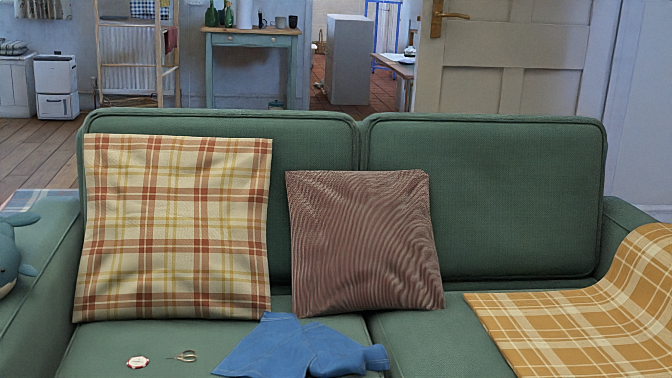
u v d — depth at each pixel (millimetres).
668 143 3170
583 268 1734
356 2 9964
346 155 1603
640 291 1516
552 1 2723
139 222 1403
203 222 1423
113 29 5187
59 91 4948
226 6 5255
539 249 1685
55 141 4458
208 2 5336
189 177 1459
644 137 3142
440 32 2661
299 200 1534
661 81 3065
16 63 4933
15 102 5022
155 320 1422
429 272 1526
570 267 1721
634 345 1391
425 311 1520
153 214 1410
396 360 1350
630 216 1720
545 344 1378
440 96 2764
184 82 5504
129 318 1412
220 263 1409
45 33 5233
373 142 1616
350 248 1495
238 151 1496
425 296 1519
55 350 1327
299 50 5556
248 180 1487
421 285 1520
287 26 5451
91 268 1403
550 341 1392
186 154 1473
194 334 1384
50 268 1329
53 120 5034
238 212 1453
